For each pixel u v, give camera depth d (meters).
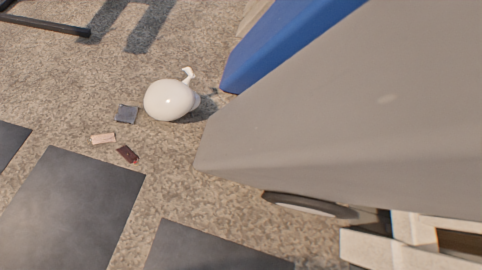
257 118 0.404
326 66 0.289
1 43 1.015
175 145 0.726
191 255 0.570
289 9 0.496
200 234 0.592
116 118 0.756
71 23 1.061
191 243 0.583
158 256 0.572
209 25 1.005
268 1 0.762
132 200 0.644
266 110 0.386
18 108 0.830
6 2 1.124
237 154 0.414
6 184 0.690
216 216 0.616
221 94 0.816
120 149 0.719
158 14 1.062
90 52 0.958
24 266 0.576
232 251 0.570
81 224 0.619
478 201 0.212
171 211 0.628
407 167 0.187
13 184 0.689
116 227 0.611
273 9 0.603
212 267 0.555
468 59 0.152
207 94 0.819
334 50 0.288
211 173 0.608
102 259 0.575
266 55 0.558
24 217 0.635
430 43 0.180
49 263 0.576
